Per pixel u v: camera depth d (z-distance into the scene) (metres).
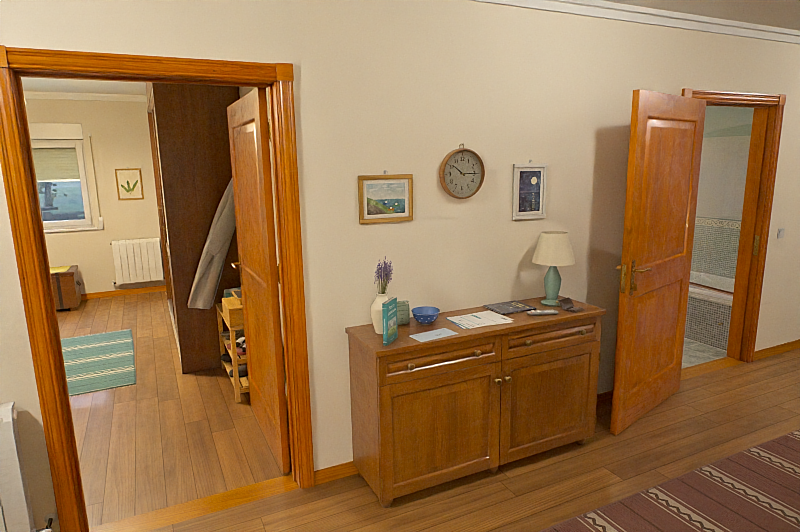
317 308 2.648
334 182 2.575
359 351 2.601
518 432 2.845
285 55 2.376
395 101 2.641
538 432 2.910
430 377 2.533
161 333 5.381
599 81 3.185
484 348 2.649
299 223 2.513
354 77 2.529
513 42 2.878
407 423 2.522
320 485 2.797
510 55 2.884
